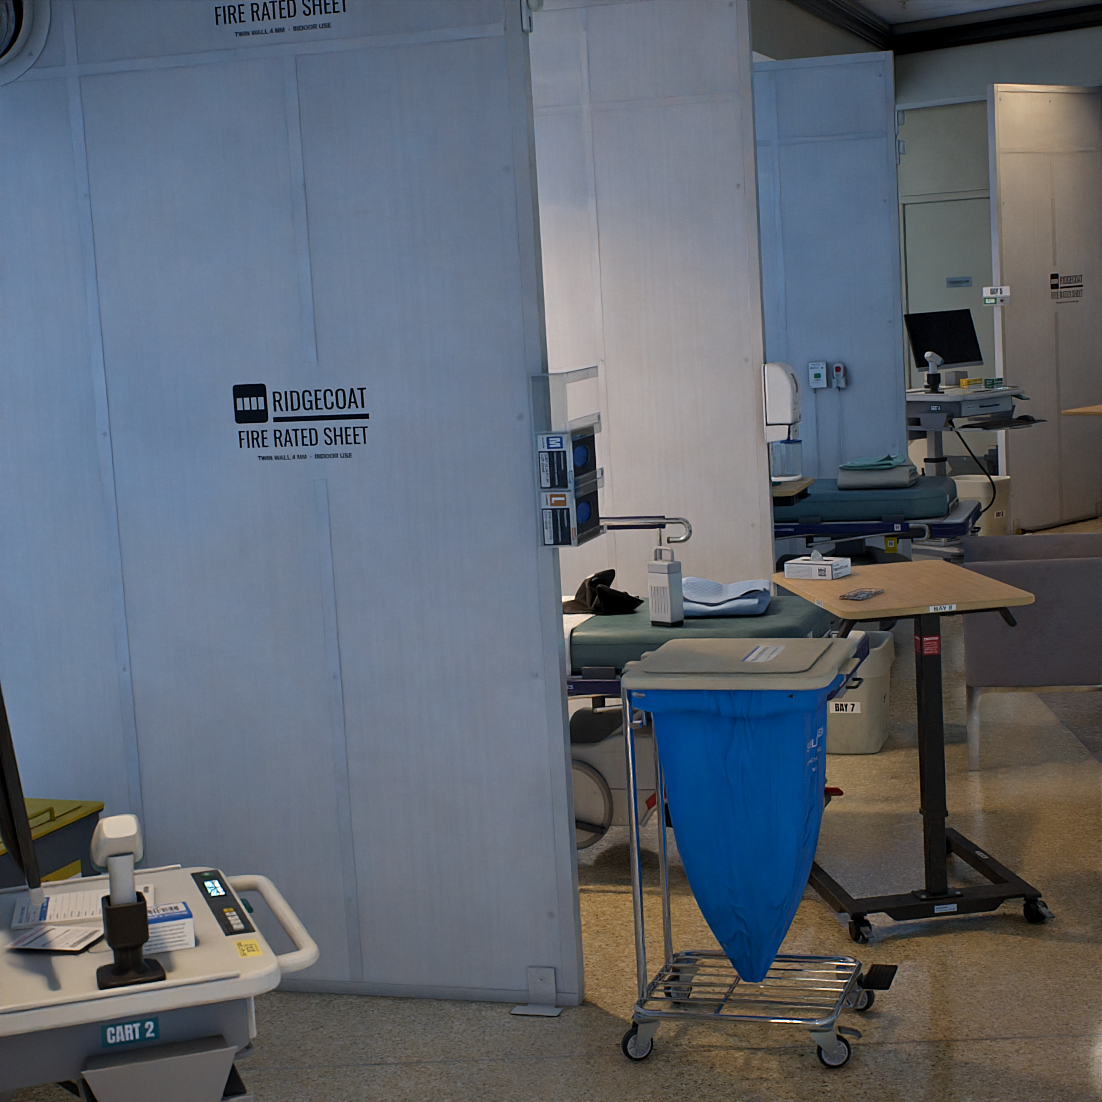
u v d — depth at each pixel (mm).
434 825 5224
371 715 5231
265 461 5220
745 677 4570
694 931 5697
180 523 5316
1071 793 6885
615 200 7452
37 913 3041
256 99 5090
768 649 4837
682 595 6170
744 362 7396
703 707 4629
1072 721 7914
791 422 7326
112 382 5316
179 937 2851
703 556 7542
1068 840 6348
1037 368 13123
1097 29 13567
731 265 7361
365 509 5157
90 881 3214
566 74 7440
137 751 5446
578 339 7565
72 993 2700
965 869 6115
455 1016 5152
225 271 5180
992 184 12748
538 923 5175
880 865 6206
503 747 5138
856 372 10415
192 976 2720
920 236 15422
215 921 2972
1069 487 13433
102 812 5504
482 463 5049
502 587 5078
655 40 7329
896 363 10347
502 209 4943
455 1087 4701
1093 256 13472
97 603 5420
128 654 5412
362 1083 4757
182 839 5444
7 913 3071
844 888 6002
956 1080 4571
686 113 7332
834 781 7227
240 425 5227
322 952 5367
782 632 6044
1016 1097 4461
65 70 5230
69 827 5070
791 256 10429
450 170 4969
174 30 5129
